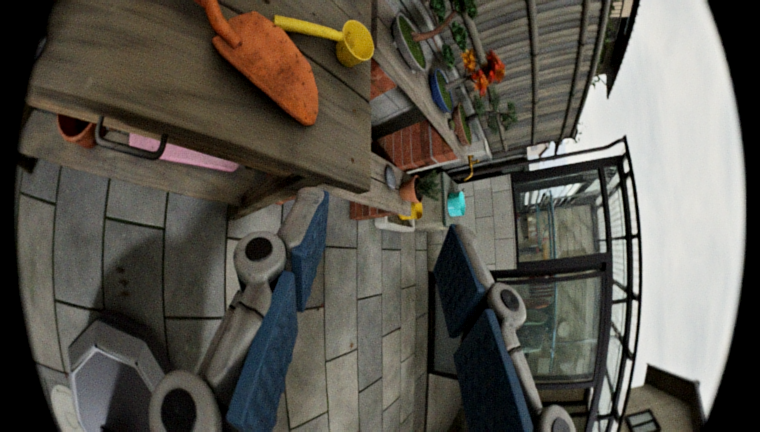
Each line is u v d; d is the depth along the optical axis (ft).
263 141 0.661
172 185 1.439
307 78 0.767
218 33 0.482
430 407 7.446
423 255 7.677
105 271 1.060
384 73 1.865
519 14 2.160
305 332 3.571
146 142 1.147
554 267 5.044
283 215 3.496
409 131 3.995
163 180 1.358
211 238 2.450
